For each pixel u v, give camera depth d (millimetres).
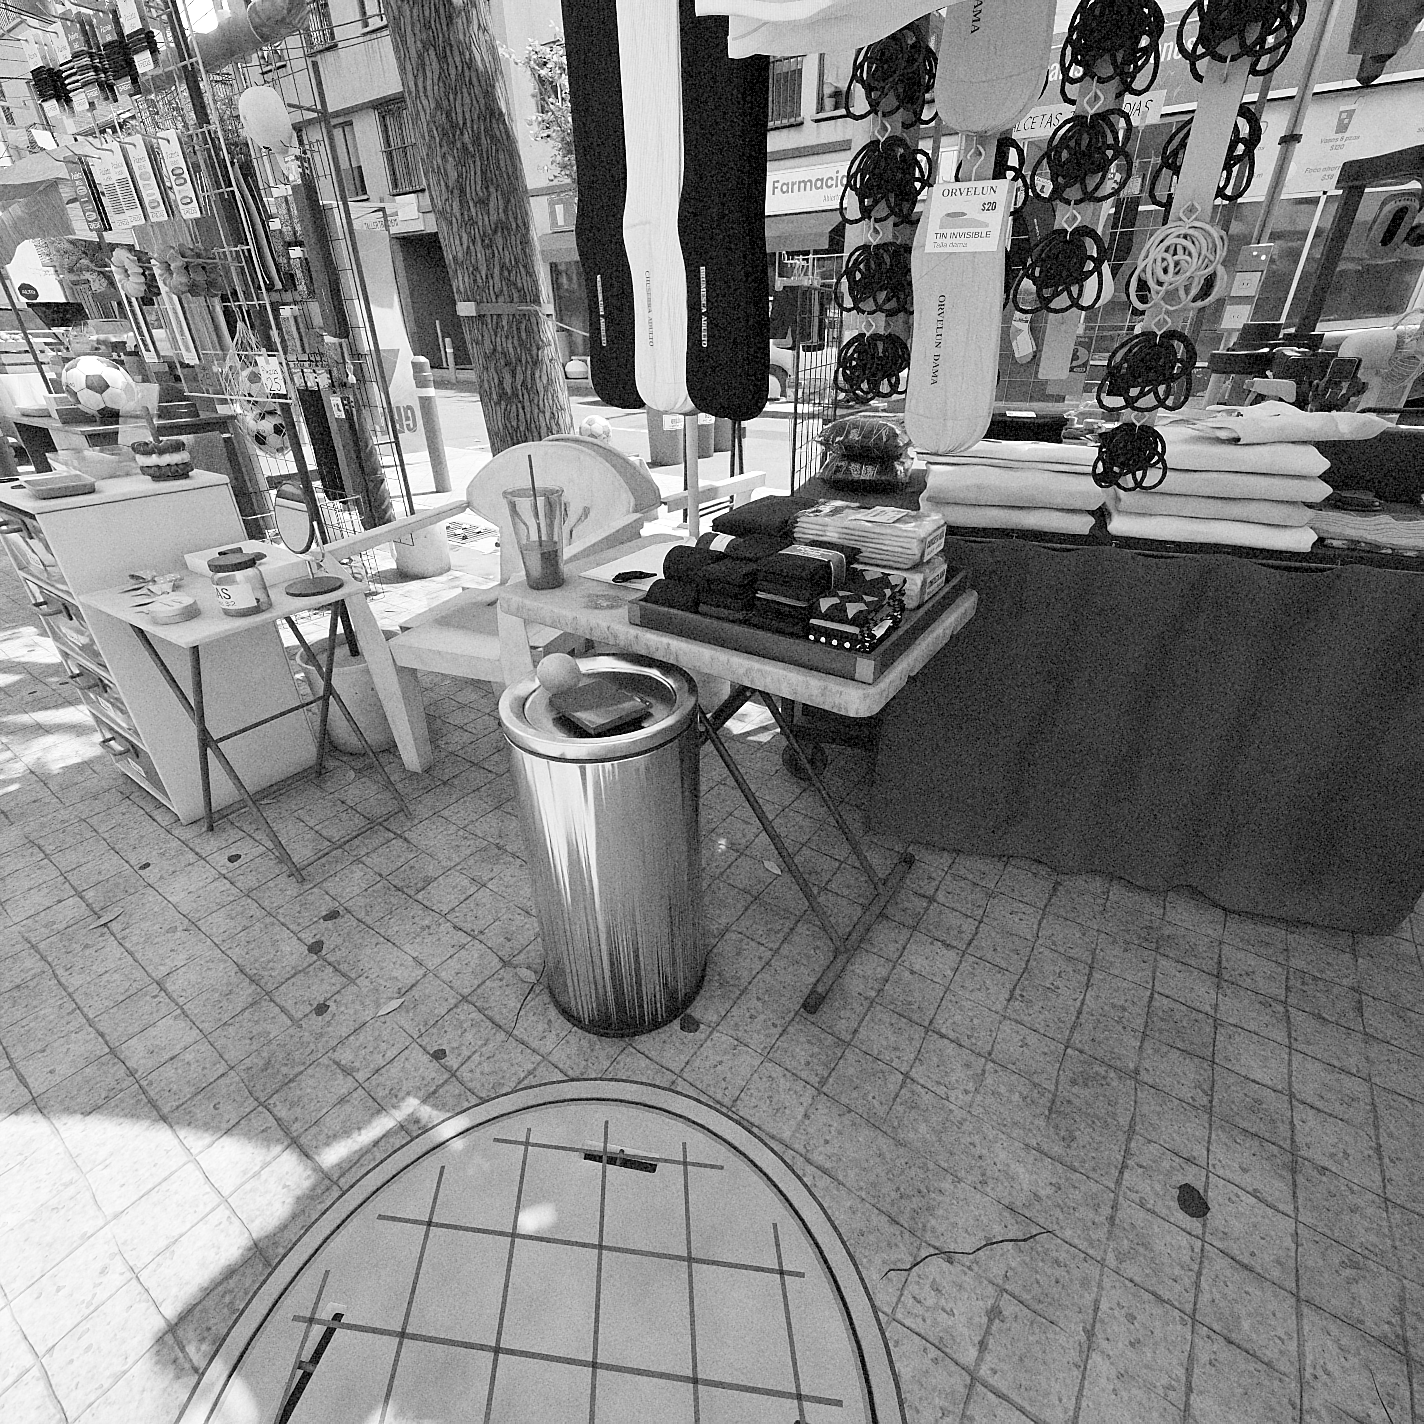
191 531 1603
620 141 900
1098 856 1506
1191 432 1278
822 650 956
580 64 885
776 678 989
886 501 1495
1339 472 1453
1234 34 571
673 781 1026
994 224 710
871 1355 844
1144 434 770
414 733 1889
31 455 3128
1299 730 1232
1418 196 1475
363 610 1686
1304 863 1338
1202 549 1196
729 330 890
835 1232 959
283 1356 849
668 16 793
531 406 2475
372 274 5649
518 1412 803
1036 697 1355
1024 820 1539
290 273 2989
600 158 921
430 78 2060
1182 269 654
